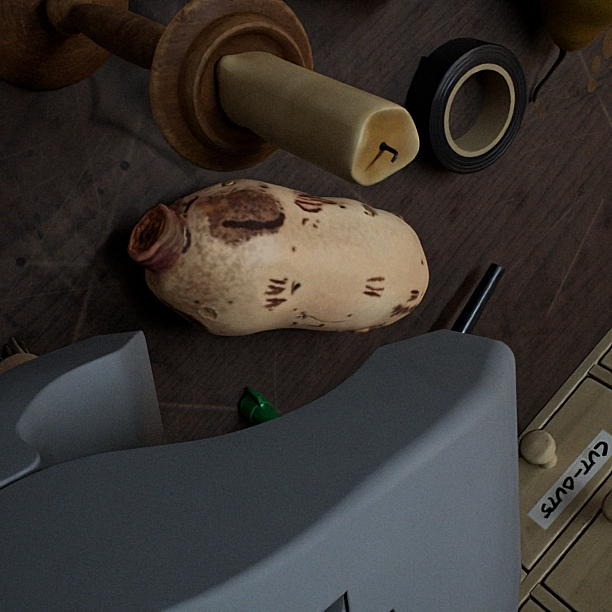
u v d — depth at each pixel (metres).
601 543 0.496
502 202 0.464
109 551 0.112
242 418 0.424
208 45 0.181
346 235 0.340
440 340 0.181
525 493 0.537
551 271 0.511
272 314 0.330
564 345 0.549
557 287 0.520
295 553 0.109
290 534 0.111
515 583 0.185
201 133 0.189
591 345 0.565
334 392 0.148
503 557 0.165
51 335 0.349
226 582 0.104
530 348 0.530
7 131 0.308
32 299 0.338
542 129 0.458
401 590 0.129
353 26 0.369
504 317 0.504
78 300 0.349
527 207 0.476
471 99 0.422
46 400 0.163
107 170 0.334
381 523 0.122
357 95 0.156
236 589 0.104
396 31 0.382
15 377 0.172
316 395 0.445
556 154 0.472
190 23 0.182
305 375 0.435
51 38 0.288
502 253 0.480
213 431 0.417
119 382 0.187
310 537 0.111
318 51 0.364
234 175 0.366
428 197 0.433
